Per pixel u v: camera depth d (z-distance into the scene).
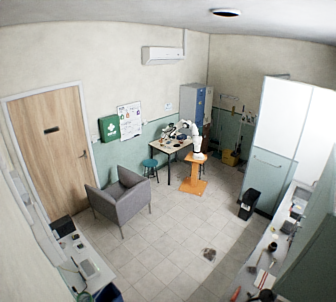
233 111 4.239
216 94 4.456
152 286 2.082
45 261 0.777
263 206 3.026
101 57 2.467
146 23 2.741
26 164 2.199
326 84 2.755
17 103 1.882
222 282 2.118
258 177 2.926
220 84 4.282
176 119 4.174
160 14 2.046
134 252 2.509
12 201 0.723
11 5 0.943
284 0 1.049
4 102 1.752
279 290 0.764
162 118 3.842
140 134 3.563
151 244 2.640
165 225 2.961
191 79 4.065
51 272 0.747
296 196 2.423
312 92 1.966
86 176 2.997
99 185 3.238
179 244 2.650
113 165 3.342
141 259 2.416
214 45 3.989
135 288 2.047
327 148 2.049
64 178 2.704
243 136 4.361
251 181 3.043
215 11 1.637
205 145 4.609
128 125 3.268
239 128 4.361
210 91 3.971
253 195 3.075
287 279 0.713
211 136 5.007
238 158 4.469
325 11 1.019
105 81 2.663
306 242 0.626
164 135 3.656
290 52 2.988
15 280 0.246
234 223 2.982
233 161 4.376
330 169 0.818
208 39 3.987
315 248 0.582
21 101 1.910
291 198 2.397
